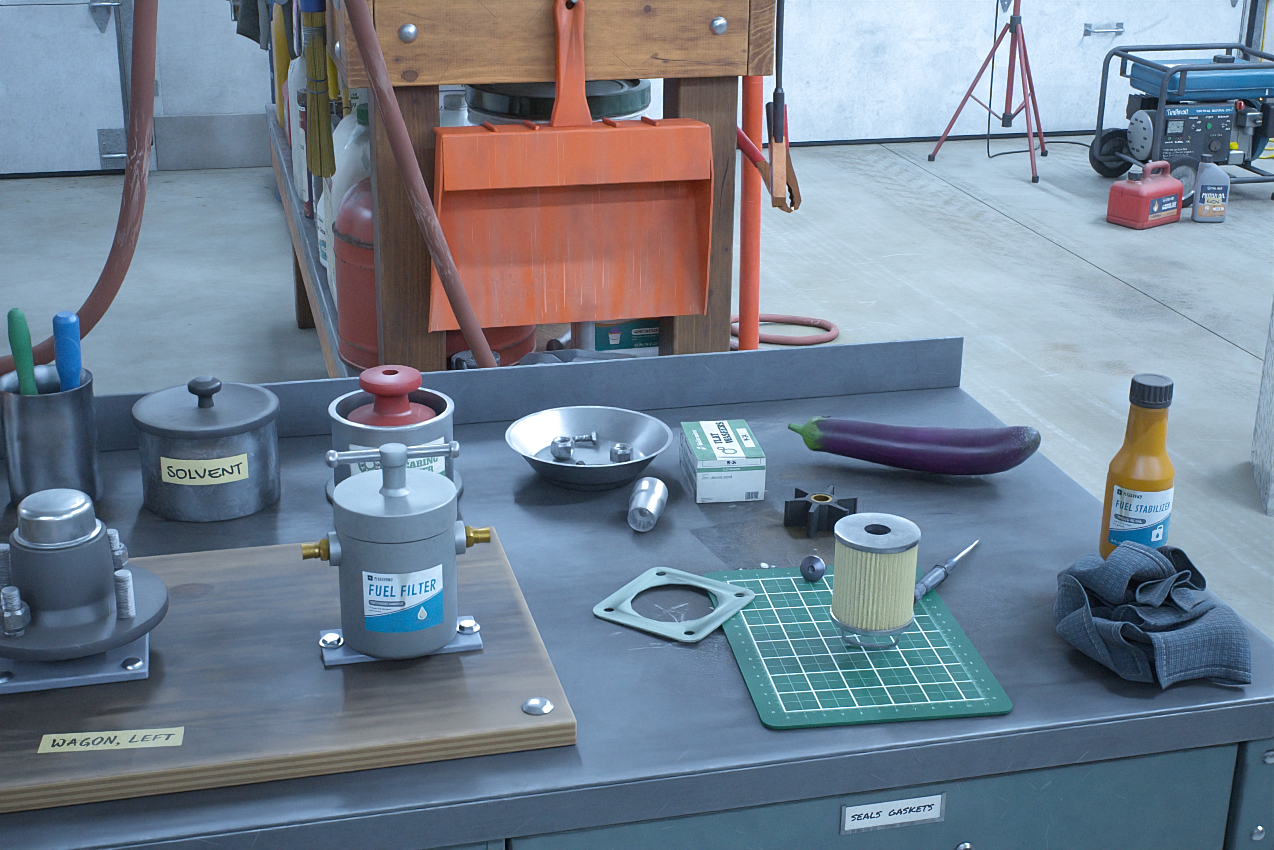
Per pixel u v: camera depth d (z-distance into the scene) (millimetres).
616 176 2399
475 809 1117
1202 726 1240
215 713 1167
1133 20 7189
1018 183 6494
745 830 1199
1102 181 6544
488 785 1126
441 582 1217
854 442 1612
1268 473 3711
